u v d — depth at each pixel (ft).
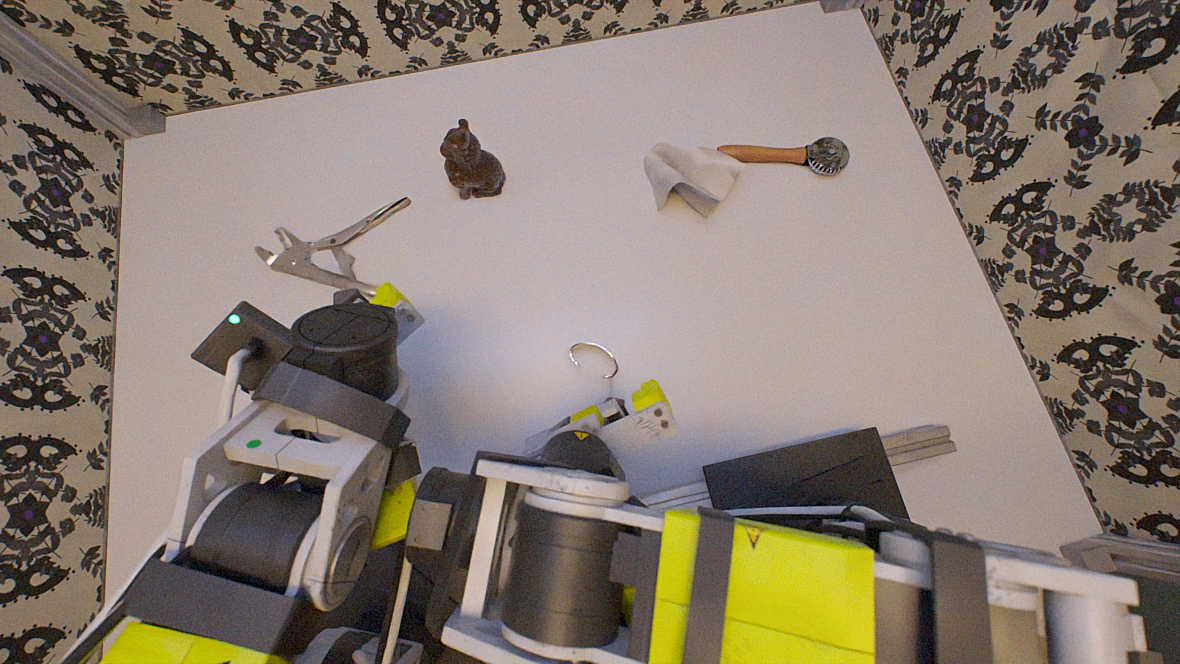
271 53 2.132
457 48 2.313
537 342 2.024
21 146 1.815
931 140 2.228
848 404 1.954
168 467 1.892
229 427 0.842
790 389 1.971
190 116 2.322
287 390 0.817
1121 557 1.711
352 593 1.640
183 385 1.978
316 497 0.839
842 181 2.224
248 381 1.052
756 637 0.583
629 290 2.085
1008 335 2.030
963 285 2.089
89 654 0.663
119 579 1.787
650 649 0.618
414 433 1.926
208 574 0.722
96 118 2.141
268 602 0.717
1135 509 1.704
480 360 2.004
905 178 2.228
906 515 1.731
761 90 2.358
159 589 0.703
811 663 0.557
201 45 2.030
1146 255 1.521
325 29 2.080
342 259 2.092
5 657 1.456
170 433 1.927
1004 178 1.924
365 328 0.931
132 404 1.958
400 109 2.331
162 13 1.876
